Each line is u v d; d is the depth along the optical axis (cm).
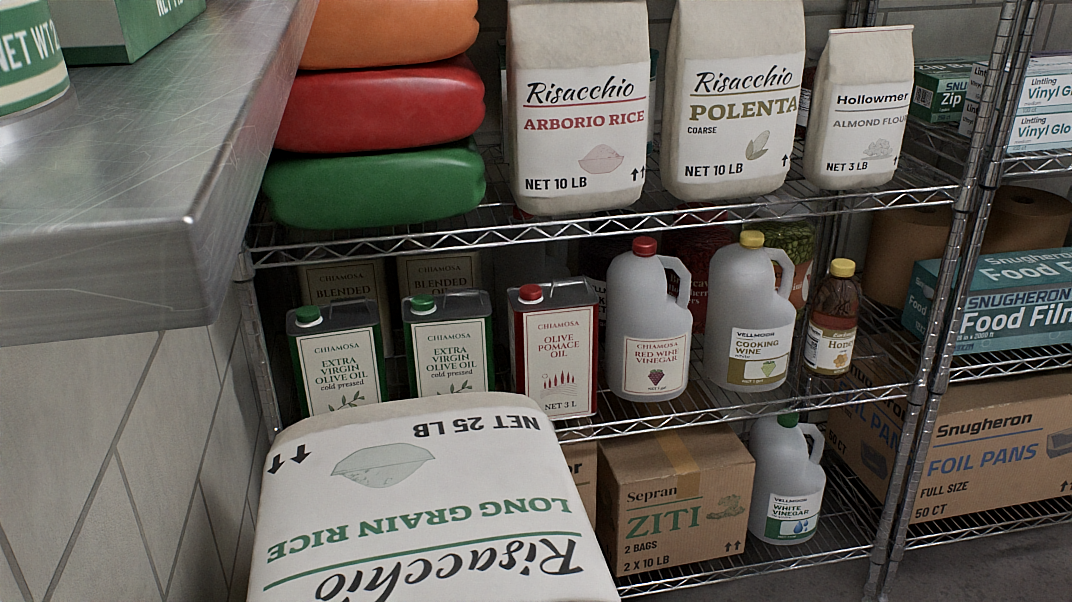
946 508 180.1
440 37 111.6
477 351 136.4
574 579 73.9
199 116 20.1
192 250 14.2
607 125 121.2
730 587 188.0
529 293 136.7
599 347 192.8
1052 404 172.2
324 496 83.7
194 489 99.2
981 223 140.2
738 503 166.0
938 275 145.8
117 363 77.5
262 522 83.1
